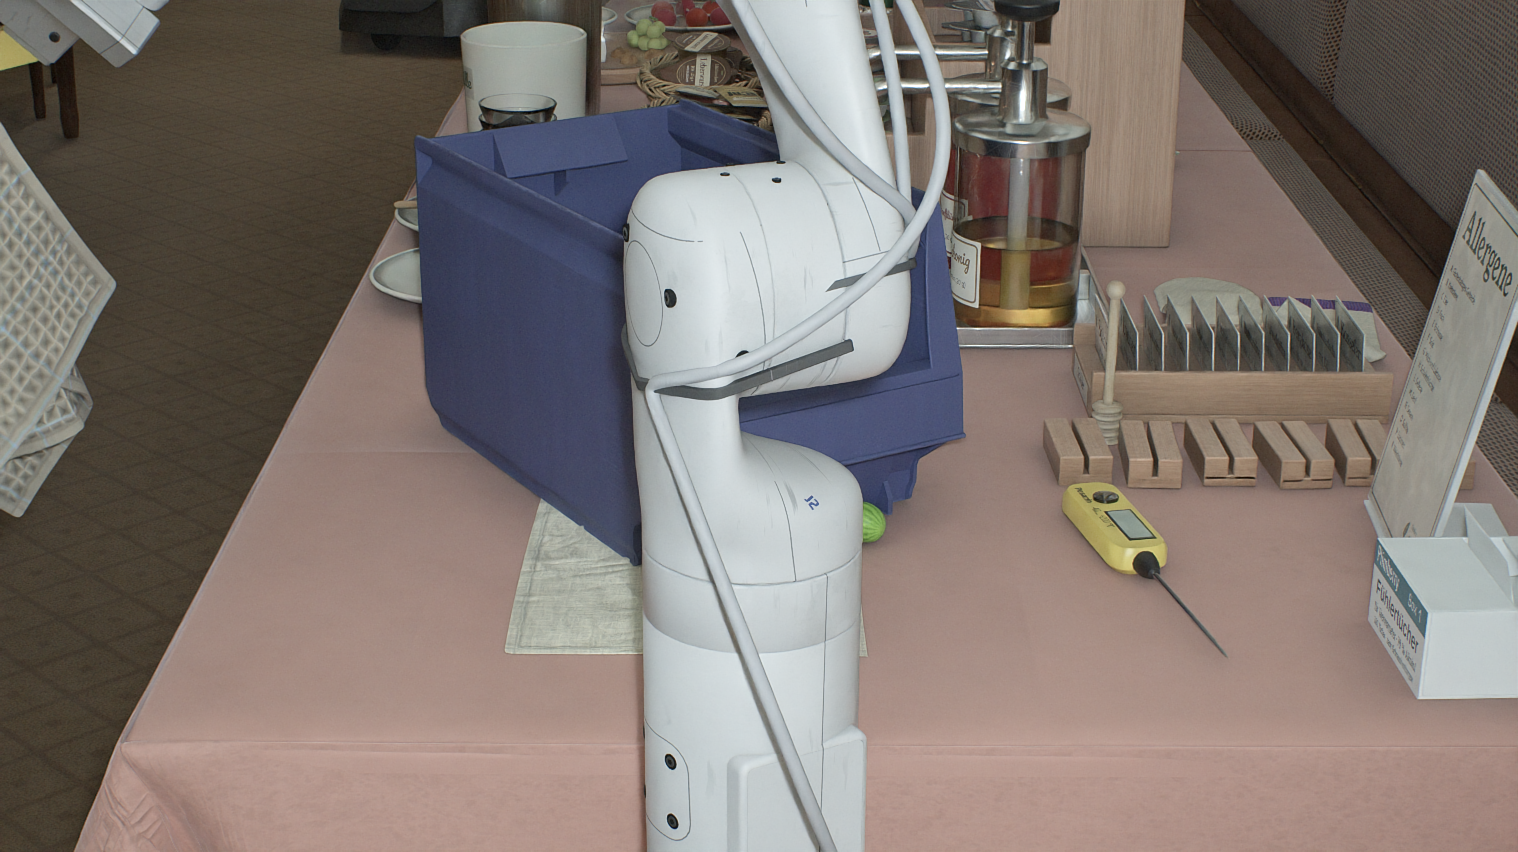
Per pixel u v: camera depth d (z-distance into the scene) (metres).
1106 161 1.963
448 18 6.159
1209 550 1.408
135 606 3.080
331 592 1.350
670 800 1.002
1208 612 1.328
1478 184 1.383
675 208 0.909
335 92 5.833
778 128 0.978
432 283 1.552
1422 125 3.018
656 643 0.984
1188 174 2.215
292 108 5.675
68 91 5.345
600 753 1.187
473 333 1.510
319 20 6.669
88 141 5.377
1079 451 1.502
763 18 0.940
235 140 5.384
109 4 1.183
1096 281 1.822
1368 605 1.337
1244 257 1.966
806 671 0.970
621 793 1.195
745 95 2.225
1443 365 1.372
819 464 0.984
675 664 0.976
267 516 1.453
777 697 0.969
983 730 1.199
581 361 1.384
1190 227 2.050
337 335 1.777
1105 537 1.385
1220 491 1.494
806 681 0.972
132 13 1.190
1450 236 3.049
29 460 1.493
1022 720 1.208
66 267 1.394
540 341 1.427
